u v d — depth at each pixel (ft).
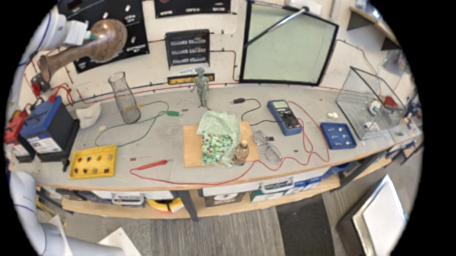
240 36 1.825
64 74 1.663
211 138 1.779
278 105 2.120
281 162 1.753
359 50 1.812
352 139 1.913
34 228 0.872
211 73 2.237
